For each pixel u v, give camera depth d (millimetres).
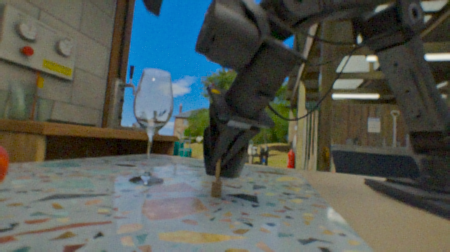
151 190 364
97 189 343
